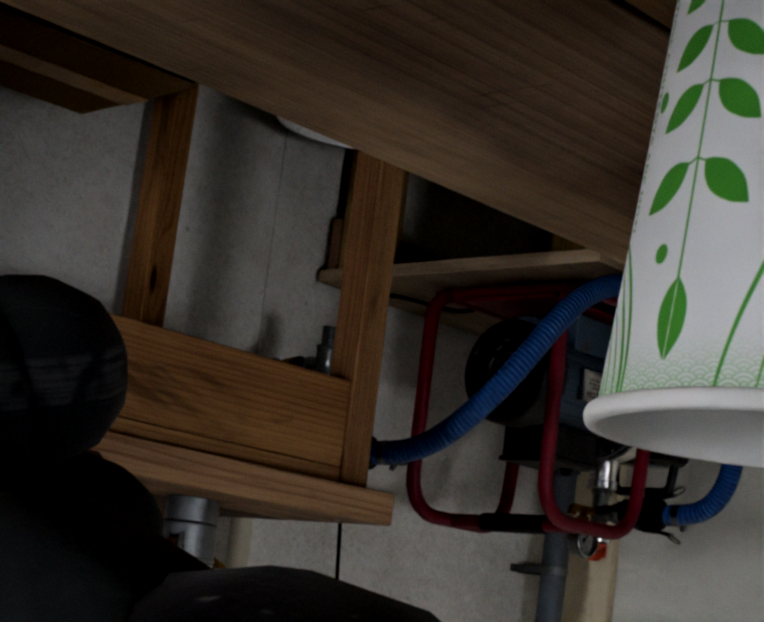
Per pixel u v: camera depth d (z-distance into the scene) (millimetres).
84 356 114
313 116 518
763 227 288
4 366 110
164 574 55
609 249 637
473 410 2290
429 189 2997
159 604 52
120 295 2479
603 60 439
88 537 55
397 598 2898
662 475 3144
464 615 3027
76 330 114
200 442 1912
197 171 2598
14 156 2346
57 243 2397
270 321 2701
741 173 294
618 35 420
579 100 473
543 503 2432
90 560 53
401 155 548
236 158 2659
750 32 302
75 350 114
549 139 512
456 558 3016
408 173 2802
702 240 295
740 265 288
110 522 58
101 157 2461
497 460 3111
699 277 293
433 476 2978
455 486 3021
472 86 473
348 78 479
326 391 2064
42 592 51
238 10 435
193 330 2581
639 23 410
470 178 565
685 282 295
